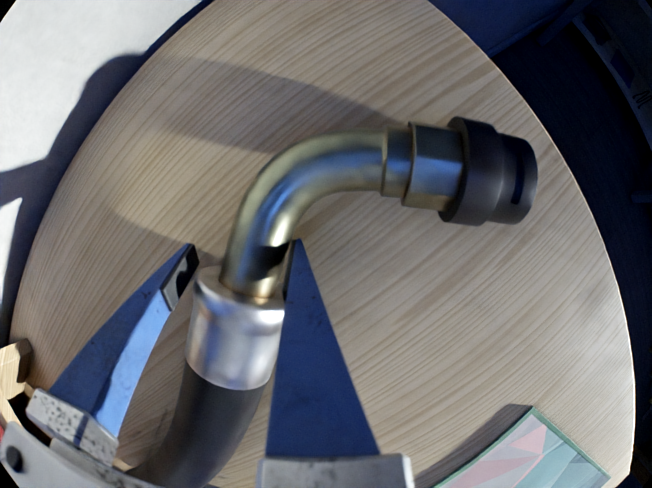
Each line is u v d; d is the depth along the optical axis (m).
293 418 0.053
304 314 0.081
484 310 0.133
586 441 0.131
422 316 0.136
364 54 0.128
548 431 0.131
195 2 0.132
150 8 0.111
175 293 0.100
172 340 0.151
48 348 0.173
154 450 0.166
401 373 0.140
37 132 0.111
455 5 0.344
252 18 0.131
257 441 0.152
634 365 0.858
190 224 0.144
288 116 0.134
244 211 0.106
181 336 0.150
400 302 0.137
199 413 0.108
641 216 0.809
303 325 0.077
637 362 0.854
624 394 0.124
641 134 0.765
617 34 0.580
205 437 0.110
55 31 0.068
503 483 0.138
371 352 0.140
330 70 0.130
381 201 0.134
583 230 0.123
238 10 0.131
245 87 0.135
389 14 0.124
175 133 0.140
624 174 0.809
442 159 0.092
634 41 0.500
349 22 0.126
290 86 0.133
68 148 0.149
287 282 0.095
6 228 0.130
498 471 0.137
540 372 0.132
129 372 0.067
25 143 0.106
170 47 0.137
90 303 0.158
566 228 0.124
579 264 0.125
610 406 0.127
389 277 0.136
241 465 0.157
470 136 0.089
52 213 0.157
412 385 0.140
